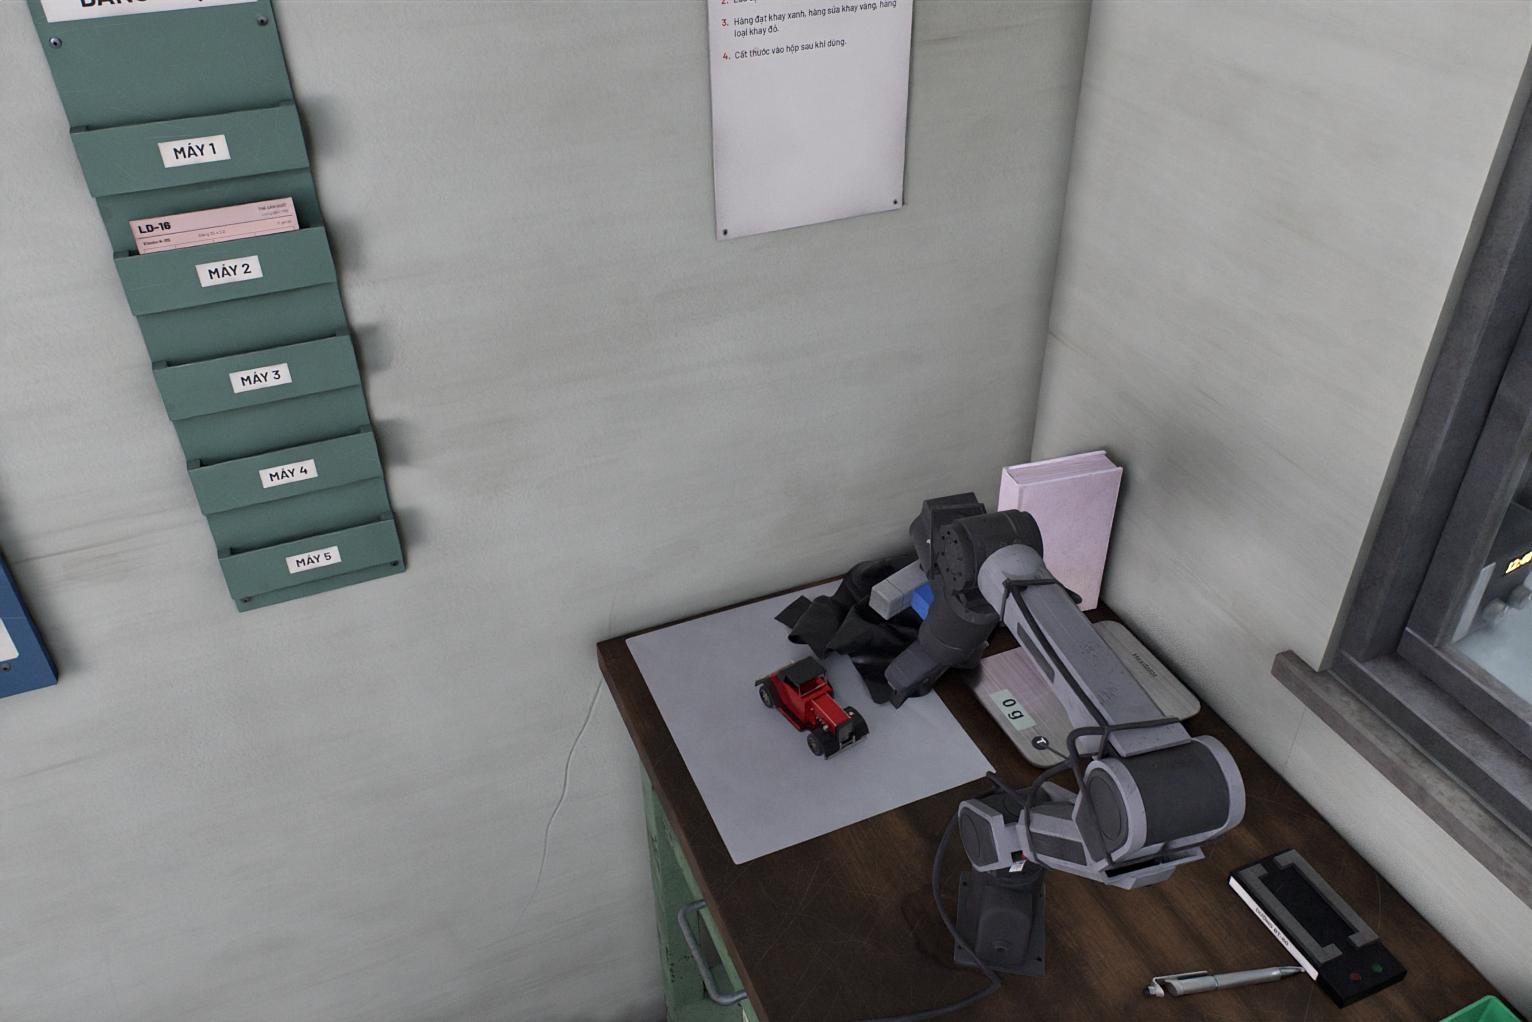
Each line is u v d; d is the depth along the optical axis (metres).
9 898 1.338
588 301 1.222
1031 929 1.120
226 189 1.029
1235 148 1.124
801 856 1.197
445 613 1.360
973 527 0.991
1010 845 1.006
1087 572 1.456
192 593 1.225
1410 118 0.946
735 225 1.235
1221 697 1.338
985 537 0.986
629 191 1.176
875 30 1.180
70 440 1.096
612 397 1.293
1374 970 1.068
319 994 1.613
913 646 1.122
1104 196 1.320
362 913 1.563
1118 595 1.477
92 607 1.191
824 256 1.301
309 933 1.545
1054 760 1.271
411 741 1.441
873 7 1.166
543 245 1.171
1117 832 0.781
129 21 0.937
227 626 1.261
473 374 1.216
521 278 1.181
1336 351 1.070
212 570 1.220
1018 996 1.071
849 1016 1.058
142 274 1.024
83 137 0.952
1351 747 1.169
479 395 1.231
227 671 1.290
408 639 1.359
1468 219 0.920
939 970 1.093
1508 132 0.882
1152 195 1.247
